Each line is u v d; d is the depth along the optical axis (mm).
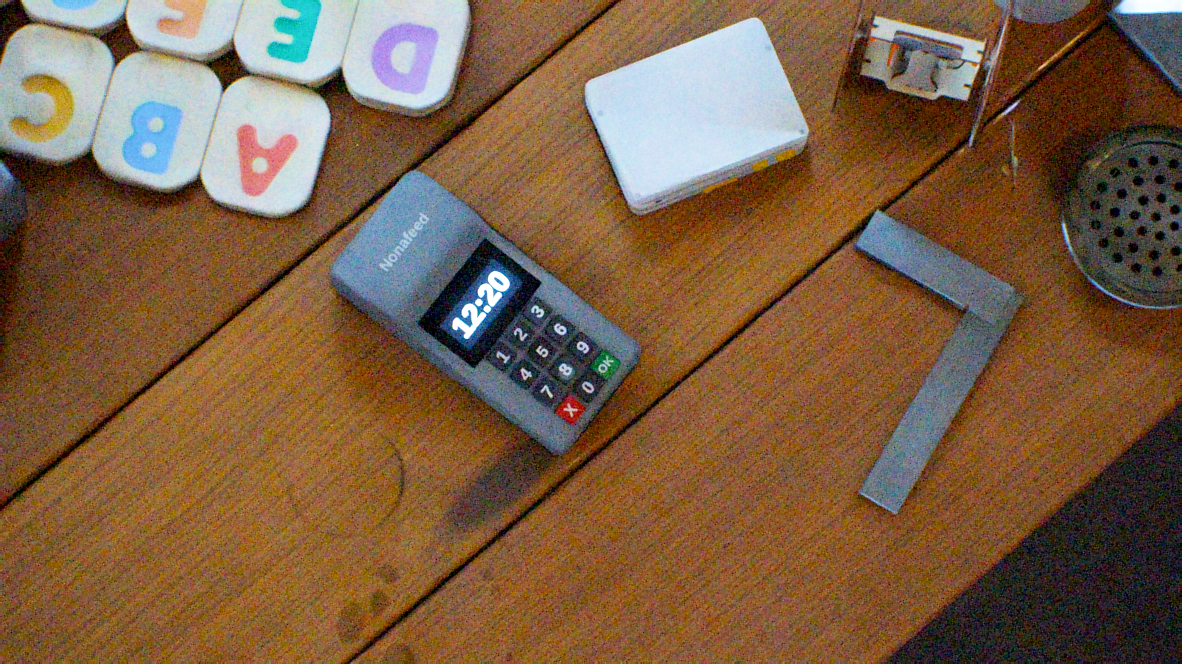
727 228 1829
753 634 1778
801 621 1779
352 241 1780
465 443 1802
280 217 1825
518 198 1833
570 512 1793
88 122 1831
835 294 1820
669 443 1801
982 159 1837
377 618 1780
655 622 1779
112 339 1814
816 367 1811
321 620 1780
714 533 1790
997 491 1795
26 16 1857
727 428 1803
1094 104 1844
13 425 1804
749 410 1805
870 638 1777
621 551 1788
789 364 1811
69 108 1834
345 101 1845
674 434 1802
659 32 1854
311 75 1827
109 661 1775
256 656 1776
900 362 1811
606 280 1822
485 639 1777
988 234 1827
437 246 1772
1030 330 1815
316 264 1824
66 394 1808
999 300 1808
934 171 1836
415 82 1829
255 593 1783
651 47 1852
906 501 1794
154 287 1821
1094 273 1796
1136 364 1811
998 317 1806
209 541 1790
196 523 1792
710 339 1815
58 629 1779
